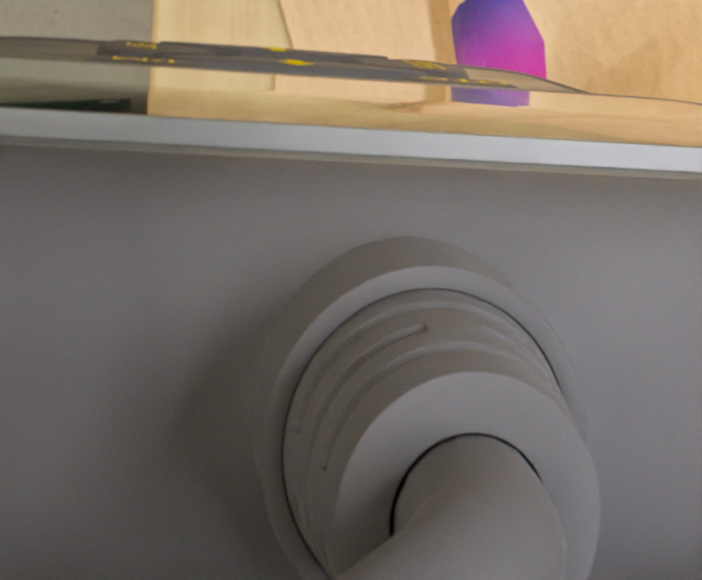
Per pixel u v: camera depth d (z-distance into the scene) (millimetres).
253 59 162
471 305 82
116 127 96
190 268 88
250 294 88
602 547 95
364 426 72
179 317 87
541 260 93
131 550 88
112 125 96
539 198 95
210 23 342
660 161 104
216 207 89
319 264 89
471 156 101
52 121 95
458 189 94
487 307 83
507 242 92
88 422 87
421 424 73
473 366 73
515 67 328
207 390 88
